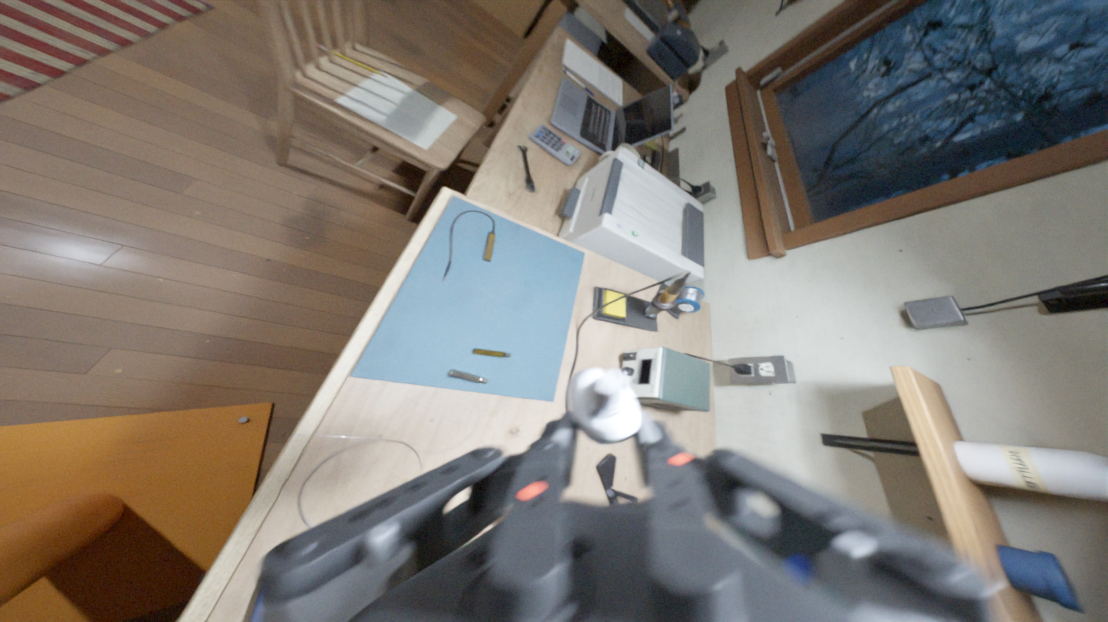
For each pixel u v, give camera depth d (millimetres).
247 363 928
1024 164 520
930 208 595
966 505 324
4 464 660
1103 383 386
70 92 908
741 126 1116
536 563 52
